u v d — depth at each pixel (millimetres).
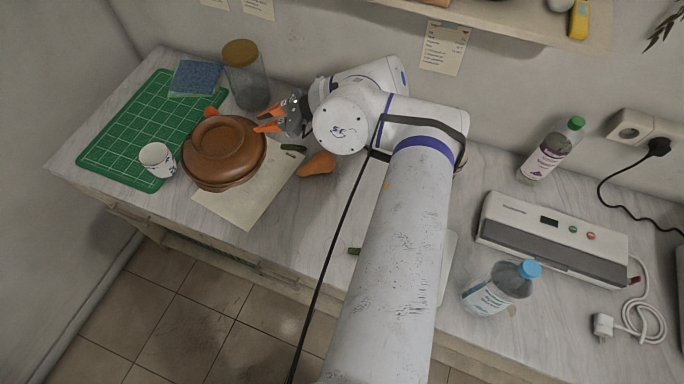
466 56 903
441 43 899
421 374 313
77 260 1528
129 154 1107
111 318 1689
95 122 1171
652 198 1045
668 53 724
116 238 1705
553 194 1050
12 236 1228
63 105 1243
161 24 1256
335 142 593
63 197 1363
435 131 542
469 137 1138
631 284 888
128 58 1429
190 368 1589
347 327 336
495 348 847
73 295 1572
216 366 1593
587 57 791
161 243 1774
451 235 966
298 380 1568
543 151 937
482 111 1031
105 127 1157
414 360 312
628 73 786
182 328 1669
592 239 916
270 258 951
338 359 314
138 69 1289
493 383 1478
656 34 679
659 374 823
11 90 1076
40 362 1524
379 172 1083
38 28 1088
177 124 1164
